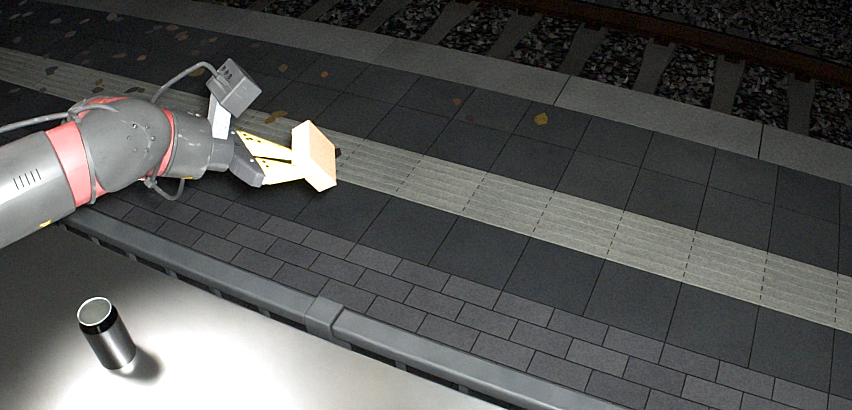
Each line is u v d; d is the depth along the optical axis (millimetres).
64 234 1328
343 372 1083
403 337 1105
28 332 1145
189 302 1193
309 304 1160
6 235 597
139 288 1219
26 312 1179
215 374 1082
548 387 1028
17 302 1196
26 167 597
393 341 1100
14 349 1117
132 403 1041
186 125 835
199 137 842
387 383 1066
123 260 1271
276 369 1089
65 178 621
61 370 1086
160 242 1276
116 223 1318
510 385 1033
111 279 1236
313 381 1071
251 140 954
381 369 1085
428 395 1048
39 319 1167
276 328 1149
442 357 1075
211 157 871
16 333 1143
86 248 1297
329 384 1067
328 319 1129
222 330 1147
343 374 1080
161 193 822
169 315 1172
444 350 1084
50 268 1259
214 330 1147
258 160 907
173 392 1057
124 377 1078
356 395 1051
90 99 767
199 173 862
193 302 1193
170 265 1247
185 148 830
